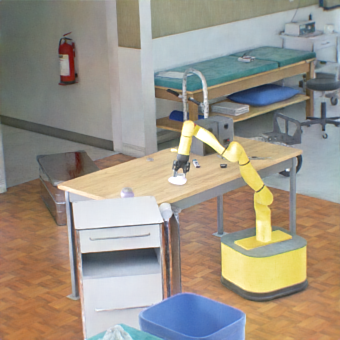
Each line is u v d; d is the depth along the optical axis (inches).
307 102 405.42
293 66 392.83
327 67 418.19
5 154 376.66
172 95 360.15
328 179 332.54
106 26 361.49
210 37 394.55
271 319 233.25
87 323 204.83
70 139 391.49
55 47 384.72
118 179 242.71
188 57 387.37
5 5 400.48
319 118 390.16
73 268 246.72
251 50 387.99
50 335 229.68
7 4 399.41
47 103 396.63
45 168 309.80
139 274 203.06
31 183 340.82
